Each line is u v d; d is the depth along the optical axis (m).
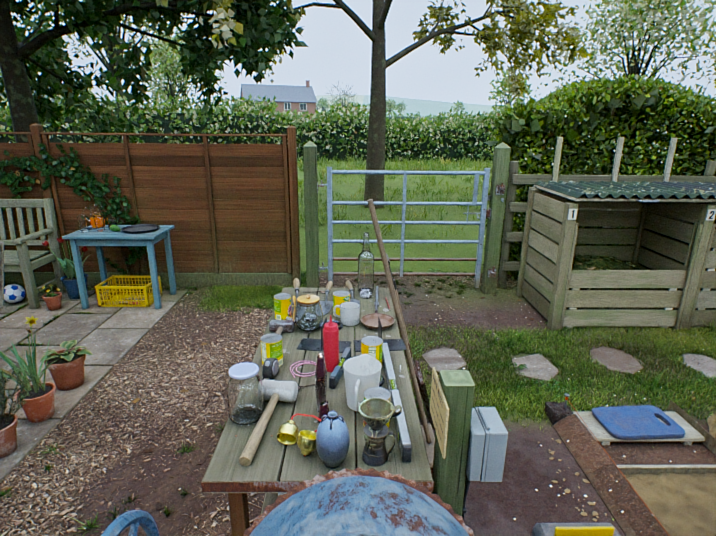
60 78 7.712
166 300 4.388
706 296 3.782
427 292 4.655
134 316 4.020
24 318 3.961
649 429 2.453
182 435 2.510
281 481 1.128
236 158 4.380
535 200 4.211
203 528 1.934
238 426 1.327
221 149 4.354
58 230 4.547
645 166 4.667
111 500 2.066
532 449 2.412
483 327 3.872
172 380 3.023
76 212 4.516
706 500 2.054
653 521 1.888
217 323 3.914
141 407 2.744
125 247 4.634
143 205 4.507
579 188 3.869
